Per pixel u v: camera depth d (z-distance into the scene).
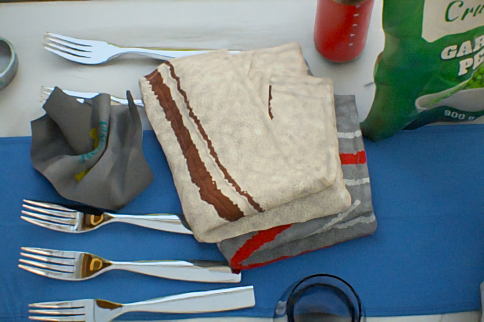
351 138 0.900
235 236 0.845
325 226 0.848
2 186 0.904
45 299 0.858
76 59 0.955
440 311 0.850
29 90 0.949
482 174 0.905
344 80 0.951
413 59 0.775
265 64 0.932
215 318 0.850
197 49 0.961
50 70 0.958
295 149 0.862
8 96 0.946
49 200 0.897
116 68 0.959
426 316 0.849
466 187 0.900
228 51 0.936
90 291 0.860
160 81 0.922
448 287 0.859
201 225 0.828
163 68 0.929
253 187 0.824
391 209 0.890
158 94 0.915
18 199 0.898
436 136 0.922
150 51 0.954
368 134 0.900
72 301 0.851
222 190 0.828
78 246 0.878
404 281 0.862
